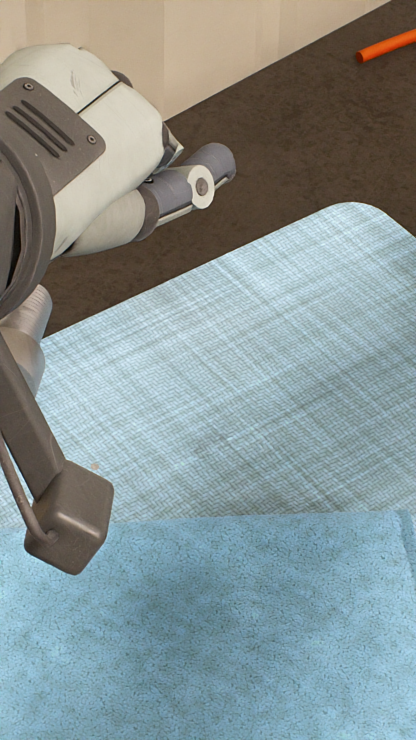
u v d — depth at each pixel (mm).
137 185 650
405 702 726
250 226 924
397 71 1010
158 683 728
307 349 865
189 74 1010
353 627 747
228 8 1004
